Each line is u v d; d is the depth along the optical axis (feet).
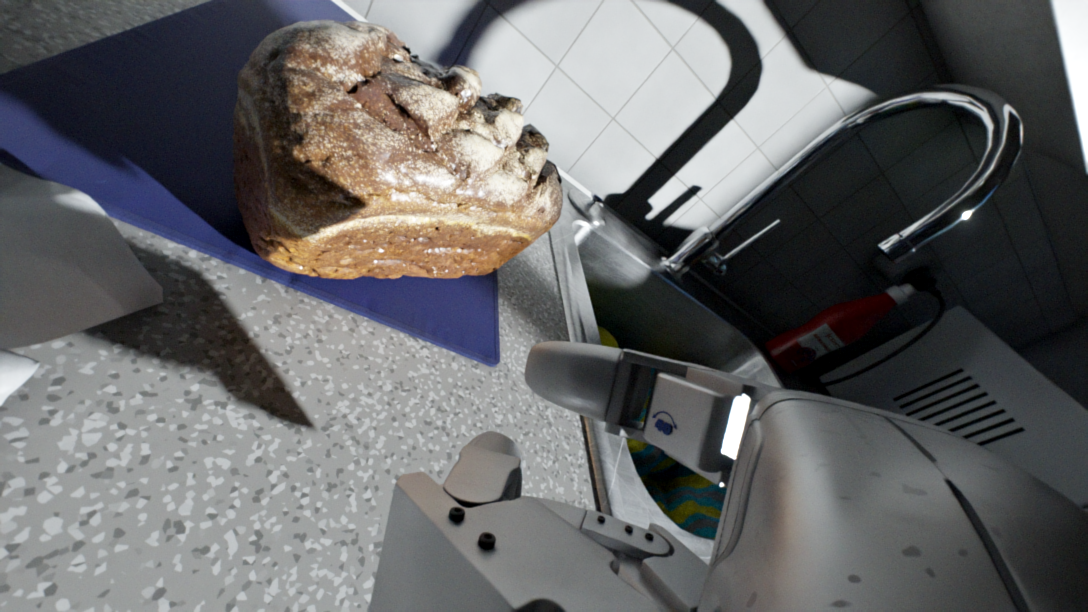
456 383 0.721
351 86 0.494
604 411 0.409
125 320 0.461
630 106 1.748
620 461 0.875
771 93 1.752
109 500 0.369
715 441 0.320
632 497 0.828
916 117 1.873
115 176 0.544
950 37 1.570
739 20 1.555
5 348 0.287
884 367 2.538
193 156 0.644
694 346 2.341
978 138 1.968
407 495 0.226
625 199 2.064
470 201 0.606
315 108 0.462
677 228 2.213
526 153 0.720
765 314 2.764
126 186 0.545
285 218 0.505
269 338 0.554
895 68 1.717
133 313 0.470
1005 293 2.790
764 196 1.835
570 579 0.184
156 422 0.424
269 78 0.468
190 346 0.487
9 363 0.354
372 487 0.523
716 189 2.061
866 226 2.296
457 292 0.866
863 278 2.588
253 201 0.540
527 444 0.742
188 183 0.609
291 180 0.476
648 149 1.888
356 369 0.611
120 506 0.371
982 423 2.111
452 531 0.201
